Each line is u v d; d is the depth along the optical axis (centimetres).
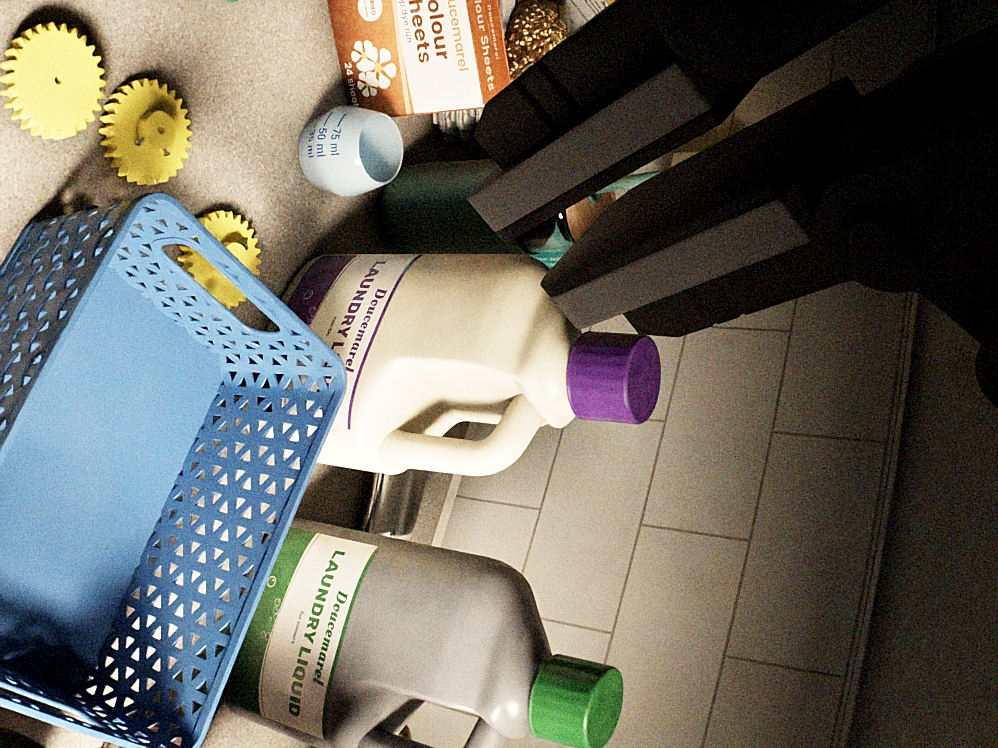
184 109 59.8
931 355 78.1
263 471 59.6
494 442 59.6
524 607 61.8
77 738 56.1
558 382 58.6
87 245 45.7
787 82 96.4
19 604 51.8
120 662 56.0
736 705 72.0
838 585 72.5
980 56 7.8
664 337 89.8
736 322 87.0
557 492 87.7
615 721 59.1
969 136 6.4
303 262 72.6
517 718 57.7
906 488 74.3
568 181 9.4
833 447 77.7
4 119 49.3
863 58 93.4
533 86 9.3
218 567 57.0
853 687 68.4
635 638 78.2
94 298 55.5
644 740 73.9
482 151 93.1
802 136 8.5
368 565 64.8
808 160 8.3
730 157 9.7
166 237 51.0
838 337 81.7
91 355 55.7
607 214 11.6
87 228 47.1
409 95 72.0
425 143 84.9
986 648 66.0
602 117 8.5
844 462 76.7
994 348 7.6
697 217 8.7
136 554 59.5
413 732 83.2
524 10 79.7
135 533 59.4
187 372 62.6
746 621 74.6
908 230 7.3
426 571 62.8
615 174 8.9
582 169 9.1
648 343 58.7
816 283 8.9
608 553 82.7
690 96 7.8
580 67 8.8
